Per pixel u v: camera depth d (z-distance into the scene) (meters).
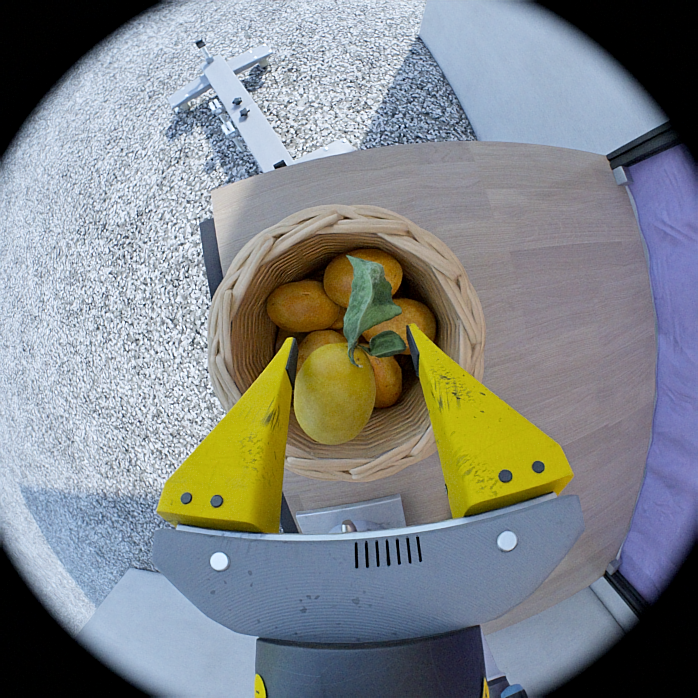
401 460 0.269
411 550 0.062
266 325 0.379
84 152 1.151
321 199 0.436
